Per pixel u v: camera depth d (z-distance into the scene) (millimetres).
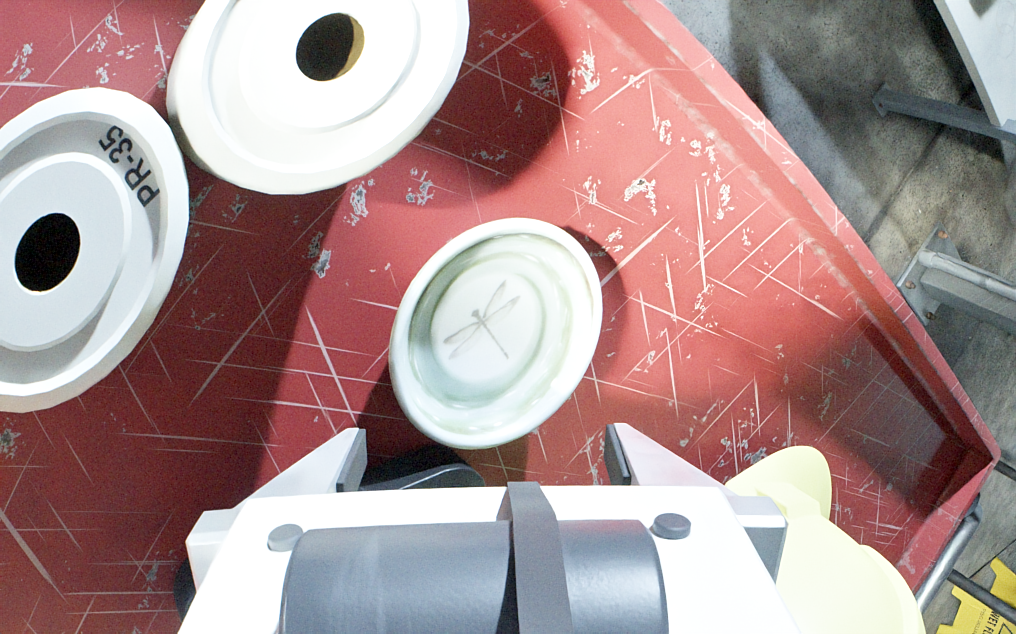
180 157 118
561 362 309
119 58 105
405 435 288
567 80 237
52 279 115
